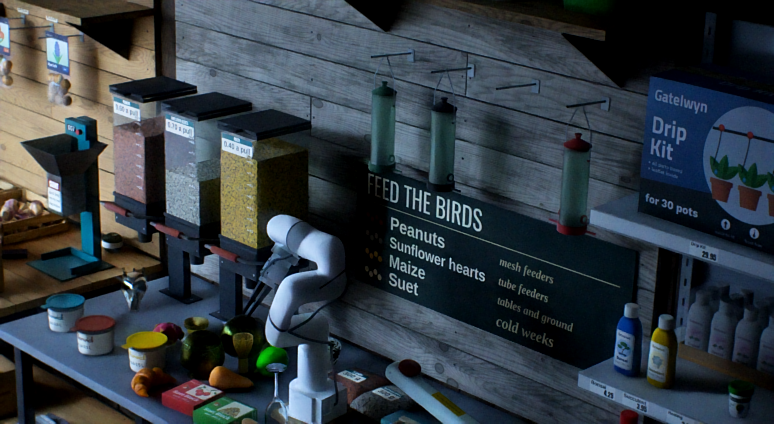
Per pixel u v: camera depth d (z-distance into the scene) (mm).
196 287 4961
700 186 3040
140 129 4595
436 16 4002
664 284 3684
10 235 5276
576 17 3405
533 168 3875
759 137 2914
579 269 3824
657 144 3102
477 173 4018
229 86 4685
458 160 4057
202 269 4991
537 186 3878
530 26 3782
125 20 4989
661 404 3174
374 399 4124
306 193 4338
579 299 3844
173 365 4378
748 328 3273
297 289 3794
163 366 4344
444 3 3590
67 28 5258
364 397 4144
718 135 2984
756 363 3289
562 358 3928
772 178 2911
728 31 3360
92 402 5572
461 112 4013
